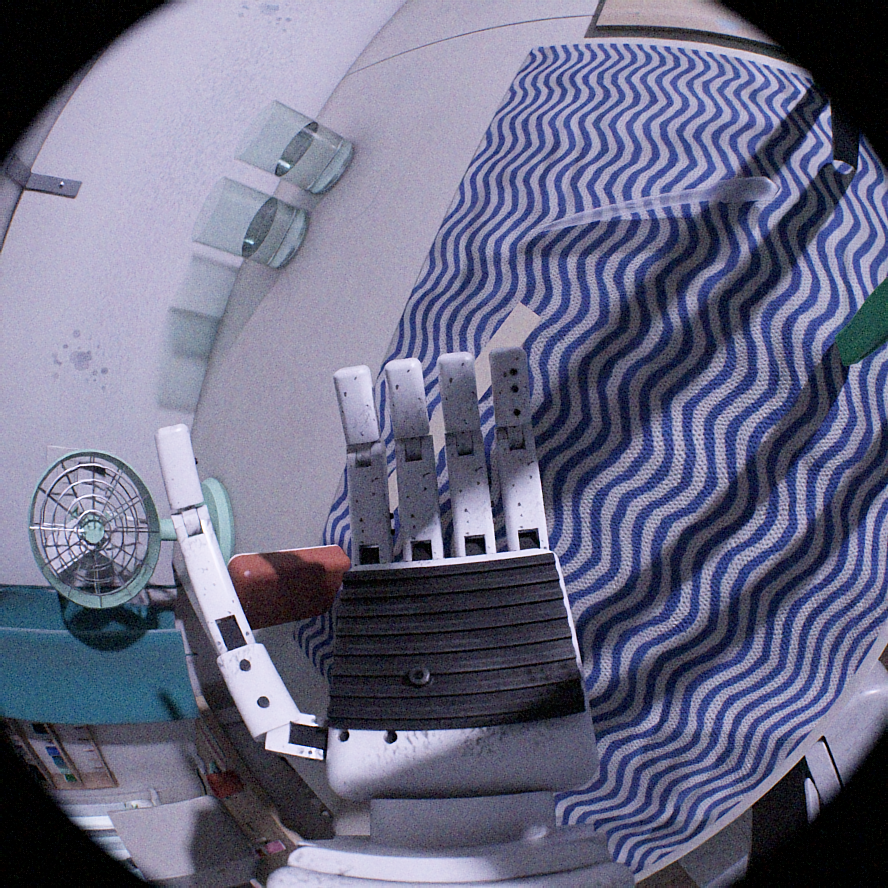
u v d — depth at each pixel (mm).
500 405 158
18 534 339
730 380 149
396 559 257
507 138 230
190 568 122
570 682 100
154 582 560
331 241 340
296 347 352
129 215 333
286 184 430
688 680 145
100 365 389
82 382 376
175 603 606
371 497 160
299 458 333
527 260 216
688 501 158
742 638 133
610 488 181
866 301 77
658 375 170
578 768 82
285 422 351
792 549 125
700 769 128
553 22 205
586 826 68
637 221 176
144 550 357
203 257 438
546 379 206
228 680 106
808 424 125
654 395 171
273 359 377
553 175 207
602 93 184
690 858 341
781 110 108
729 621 139
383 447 170
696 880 303
